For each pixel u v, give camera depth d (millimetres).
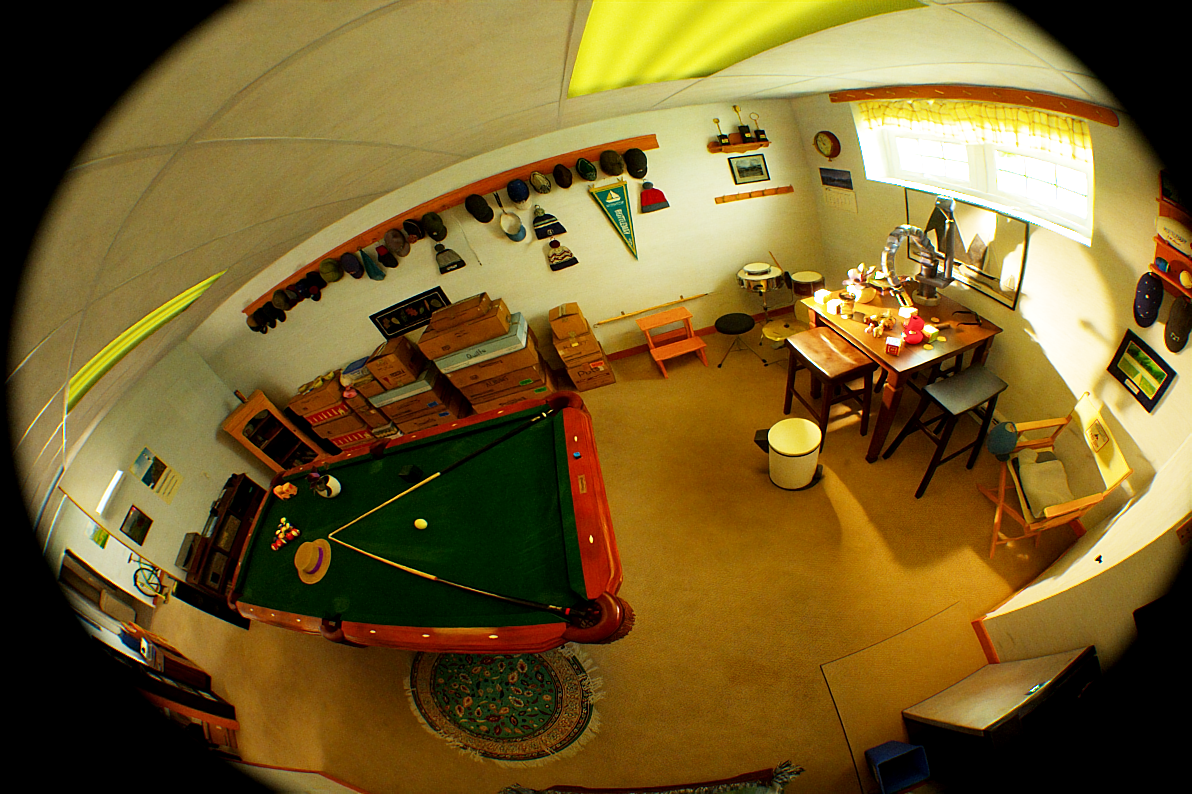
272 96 210
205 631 1361
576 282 2905
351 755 613
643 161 2178
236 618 1473
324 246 2260
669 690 1116
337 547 1408
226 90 118
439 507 1512
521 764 765
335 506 1678
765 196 2546
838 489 1789
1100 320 642
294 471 2039
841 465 1907
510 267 2730
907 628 991
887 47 418
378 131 667
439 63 388
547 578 1111
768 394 2567
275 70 149
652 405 2819
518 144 2064
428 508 1521
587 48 520
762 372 2776
